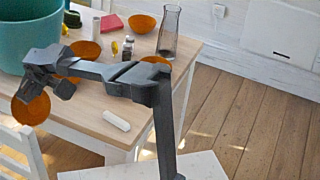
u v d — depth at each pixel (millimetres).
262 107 2565
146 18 1653
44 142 1459
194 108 2471
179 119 1798
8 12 1355
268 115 2502
